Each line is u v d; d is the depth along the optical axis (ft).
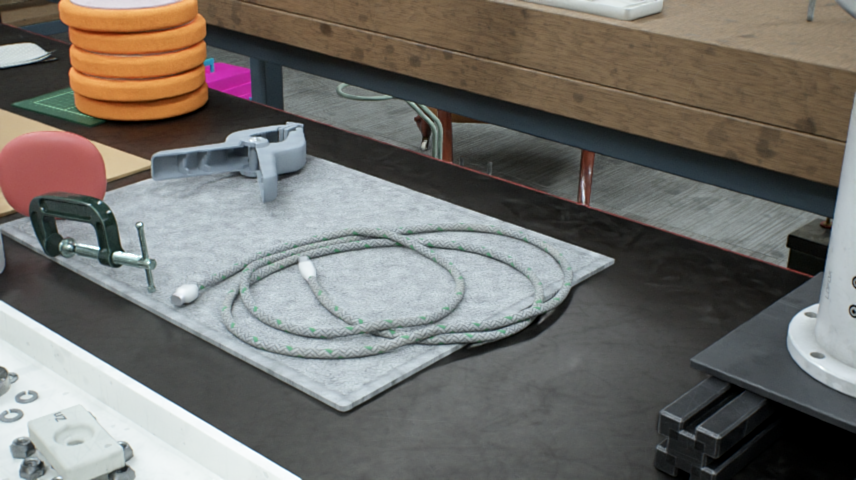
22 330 2.539
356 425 2.355
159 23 4.031
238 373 2.539
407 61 4.028
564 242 3.194
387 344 2.589
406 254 3.104
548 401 2.452
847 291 2.206
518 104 3.753
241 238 3.185
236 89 12.301
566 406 2.435
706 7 4.569
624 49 3.417
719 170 3.435
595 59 3.497
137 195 3.469
